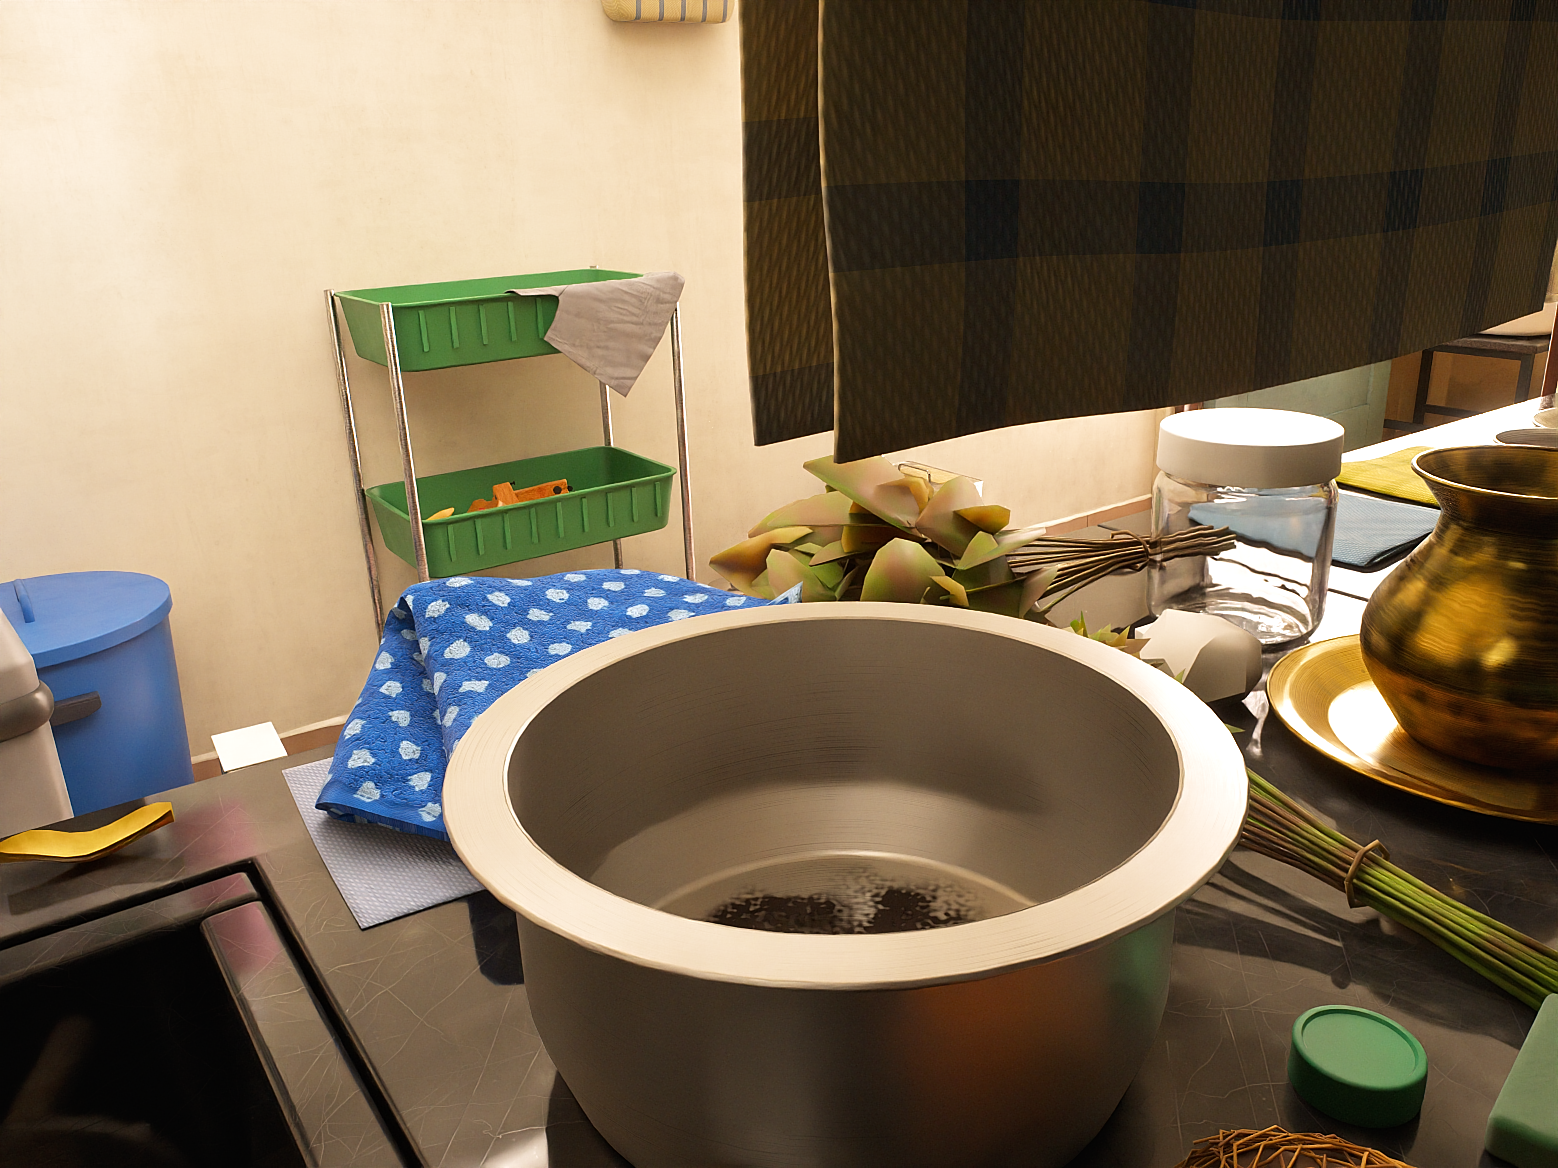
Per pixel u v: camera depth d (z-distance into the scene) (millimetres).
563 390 2210
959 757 396
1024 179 165
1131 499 3224
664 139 2198
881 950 229
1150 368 188
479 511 1864
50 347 1737
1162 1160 288
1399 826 421
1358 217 211
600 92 2107
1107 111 170
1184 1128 297
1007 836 390
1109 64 168
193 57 1747
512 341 1837
